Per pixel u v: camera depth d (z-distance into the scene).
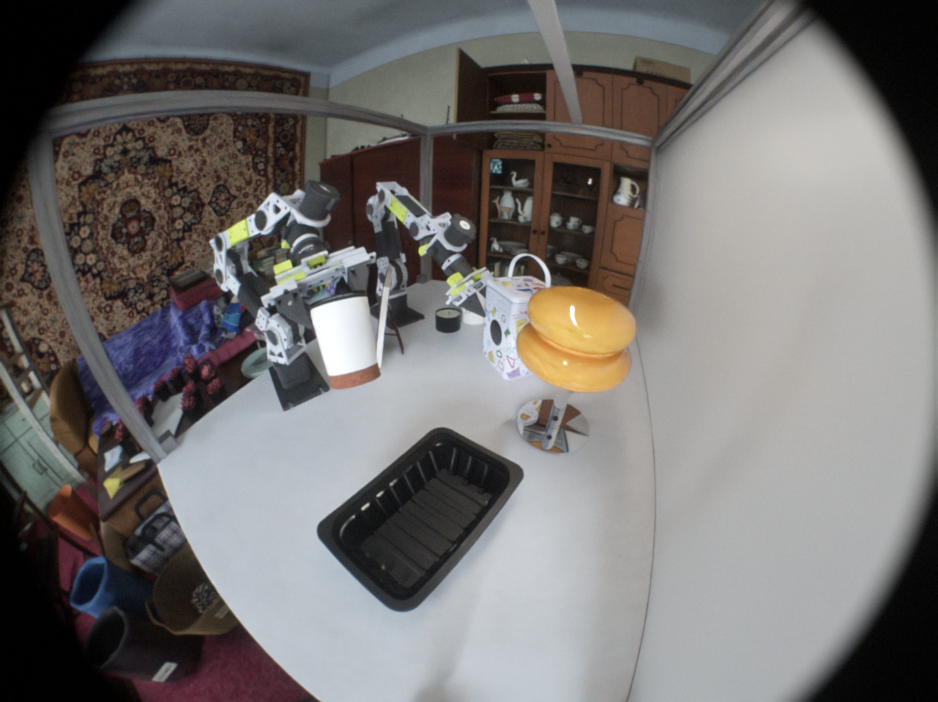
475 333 0.845
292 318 0.352
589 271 1.657
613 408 0.565
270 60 1.158
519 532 0.338
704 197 0.341
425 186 1.038
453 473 0.430
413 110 1.875
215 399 0.872
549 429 0.508
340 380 0.342
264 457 0.404
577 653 0.171
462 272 0.650
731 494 0.172
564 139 1.283
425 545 0.316
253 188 1.839
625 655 0.153
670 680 0.080
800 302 0.121
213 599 0.440
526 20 1.043
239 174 1.627
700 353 0.350
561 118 1.210
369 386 0.614
